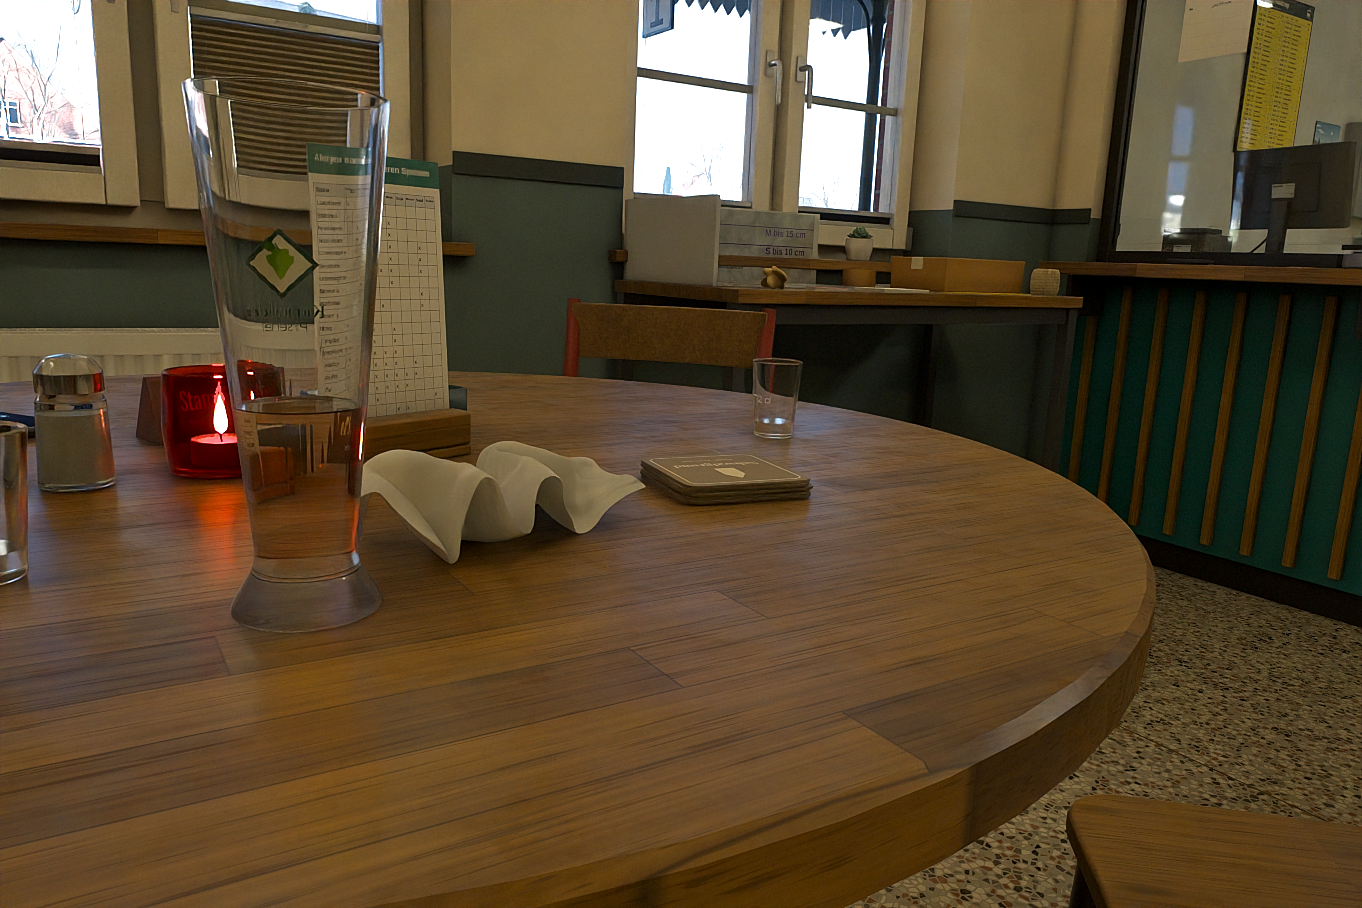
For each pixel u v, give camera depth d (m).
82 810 0.263
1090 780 1.775
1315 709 2.111
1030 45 3.148
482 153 2.250
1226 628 2.585
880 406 3.089
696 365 2.684
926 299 2.332
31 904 0.225
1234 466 2.872
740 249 2.648
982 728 0.332
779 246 2.717
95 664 0.354
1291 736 1.980
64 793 0.271
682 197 2.224
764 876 0.271
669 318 1.672
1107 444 3.199
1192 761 1.860
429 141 2.341
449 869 0.244
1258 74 3.836
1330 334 2.612
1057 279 2.628
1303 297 2.679
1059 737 0.358
